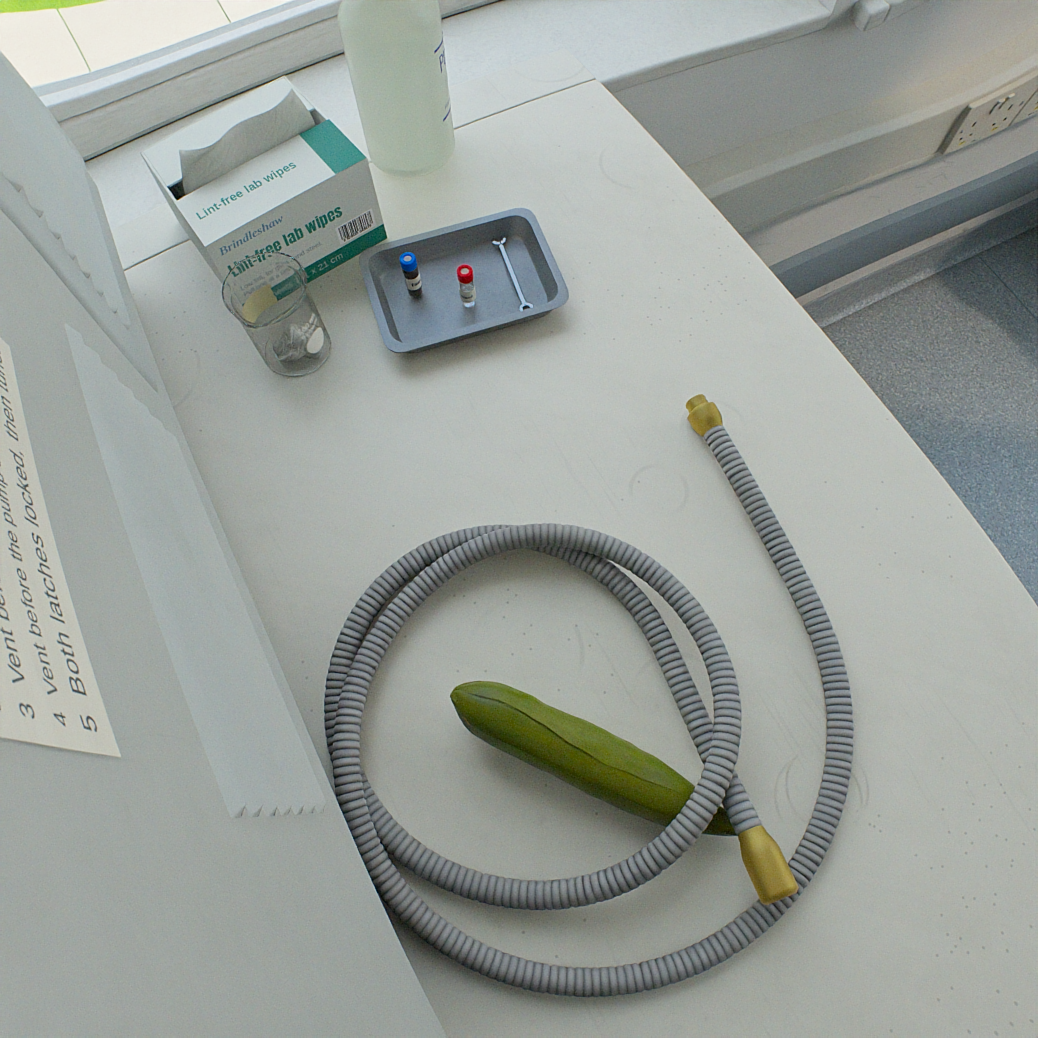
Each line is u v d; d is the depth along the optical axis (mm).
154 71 647
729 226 537
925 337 1535
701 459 467
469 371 494
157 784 162
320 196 469
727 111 827
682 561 441
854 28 791
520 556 444
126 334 351
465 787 395
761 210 955
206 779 190
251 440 477
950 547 442
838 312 1551
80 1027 98
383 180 560
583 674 417
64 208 318
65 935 103
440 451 472
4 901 96
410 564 427
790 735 403
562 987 346
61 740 130
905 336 1536
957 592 431
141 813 148
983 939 360
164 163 474
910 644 420
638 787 363
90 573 183
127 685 173
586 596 434
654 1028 350
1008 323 1552
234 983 145
